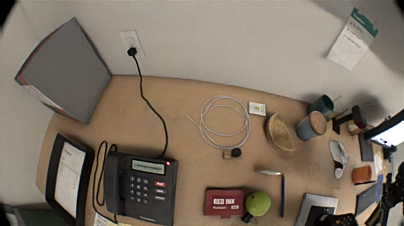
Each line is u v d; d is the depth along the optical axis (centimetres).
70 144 34.0
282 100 45.9
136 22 27.4
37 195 22.2
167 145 37.2
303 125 36.0
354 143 37.7
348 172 31.8
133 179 27.7
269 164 35.4
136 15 25.3
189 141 38.1
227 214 28.0
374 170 29.0
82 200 24.2
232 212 28.2
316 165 34.6
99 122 39.3
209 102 44.1
